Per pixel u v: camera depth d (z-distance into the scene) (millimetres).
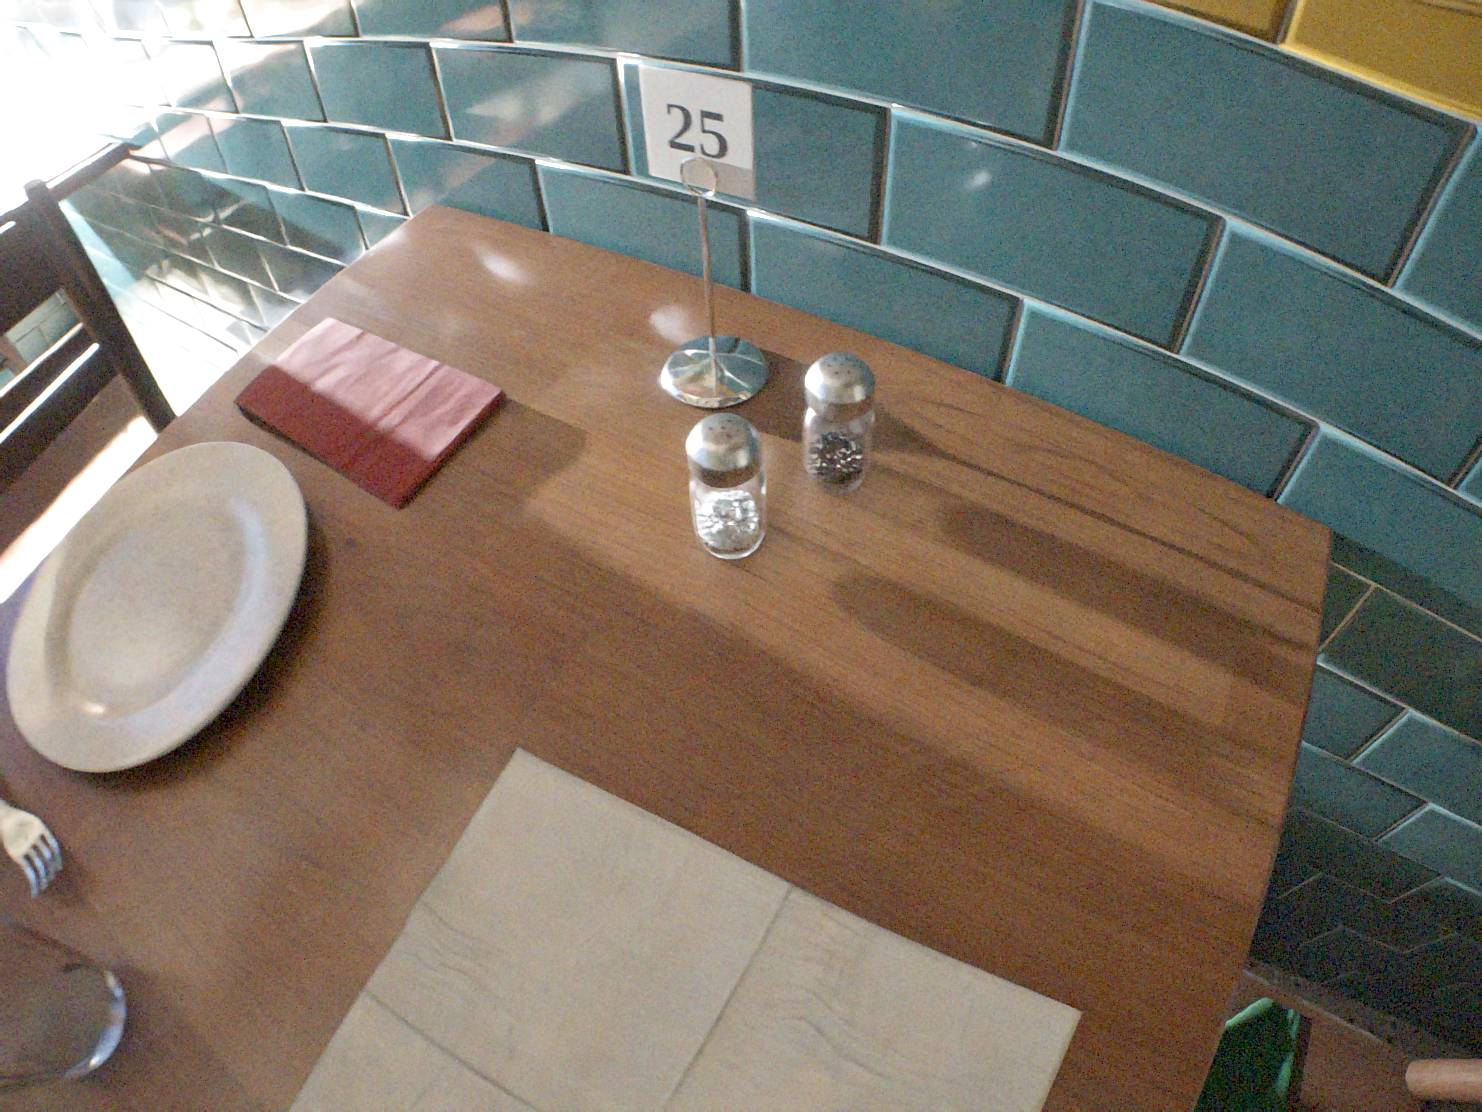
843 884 366
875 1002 334
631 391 554
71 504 906
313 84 681
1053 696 419
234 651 418
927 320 559
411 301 627
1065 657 432
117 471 937
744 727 413
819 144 496
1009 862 370
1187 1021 319
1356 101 304
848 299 581
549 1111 305
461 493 505
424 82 615
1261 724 404
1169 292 445
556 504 498
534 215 678
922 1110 305
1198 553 470
